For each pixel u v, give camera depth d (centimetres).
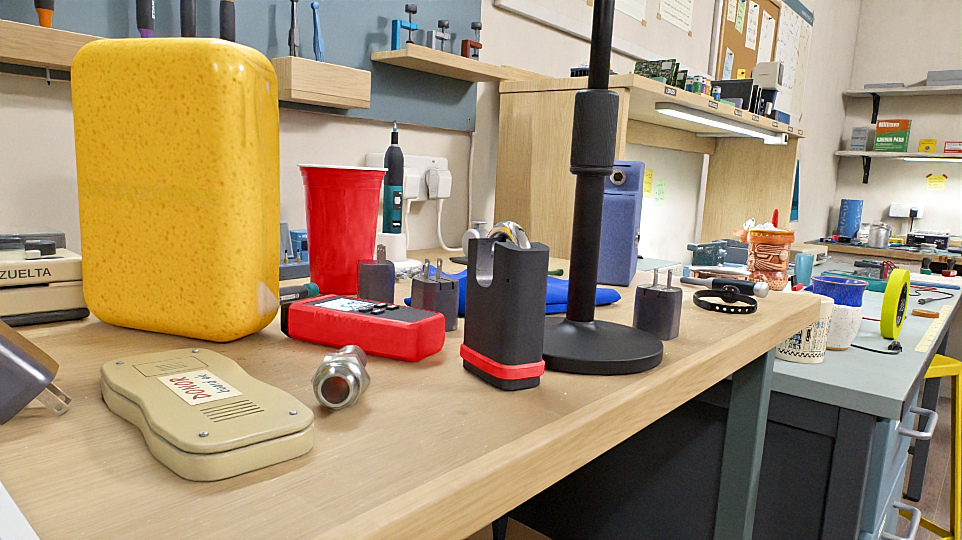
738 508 83.4
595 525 114.4
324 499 26.0
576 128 47.0
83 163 46.7
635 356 44.9
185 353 38.7
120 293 47.4
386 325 44.4
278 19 81.0
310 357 44.8
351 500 26.0
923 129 327.1
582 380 42.9
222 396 31.9
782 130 163.3
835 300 100.6
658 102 117.4
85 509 24.3
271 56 80.9
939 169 324.3
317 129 89.8
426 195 102.4
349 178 63.4
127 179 45.6
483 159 118.5
